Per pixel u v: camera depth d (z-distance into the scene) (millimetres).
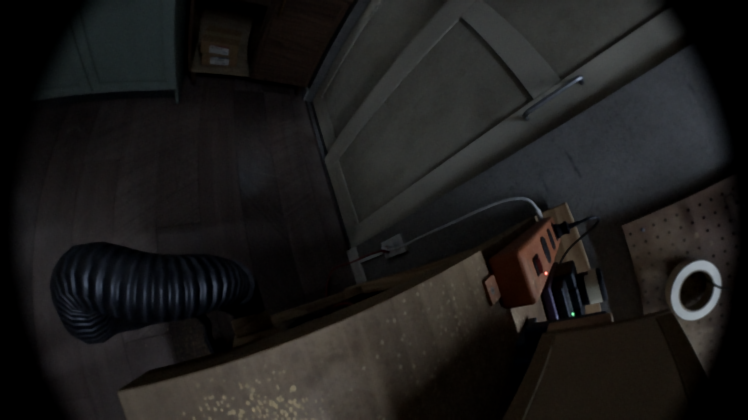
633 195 270
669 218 204
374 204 951
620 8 190
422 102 677
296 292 898
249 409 59
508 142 485
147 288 58
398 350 105
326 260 1040
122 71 494
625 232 276
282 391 69
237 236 834
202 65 850
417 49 638
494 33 434
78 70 343
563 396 72
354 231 1089
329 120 1221
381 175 891
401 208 819
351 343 93
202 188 803
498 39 432
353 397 83
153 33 457
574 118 338
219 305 93
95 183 503
